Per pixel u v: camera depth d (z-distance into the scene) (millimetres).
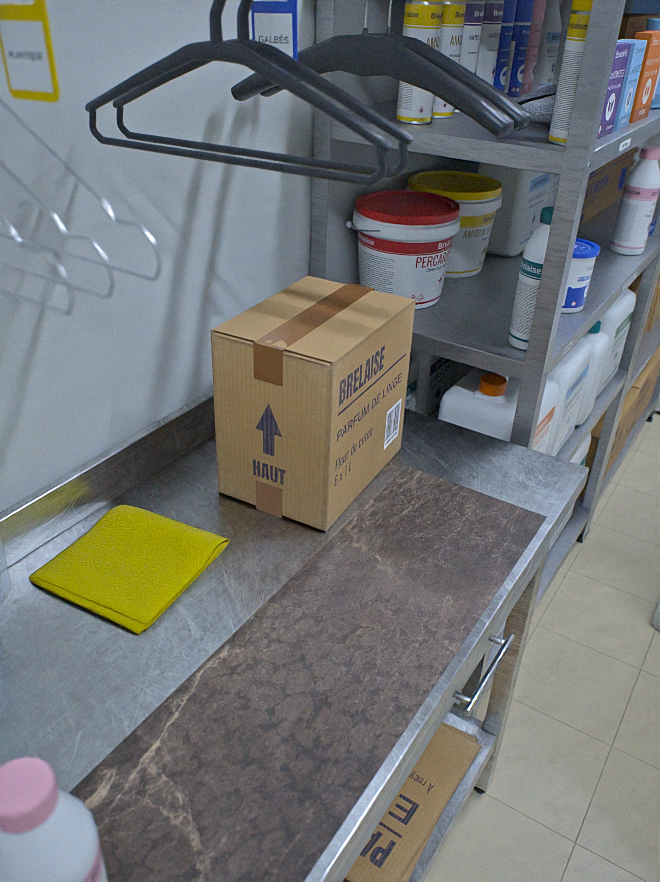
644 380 2873
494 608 1034
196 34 1097
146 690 896
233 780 801
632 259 1907
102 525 1136
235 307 1379
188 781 798
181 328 1271
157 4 1022
